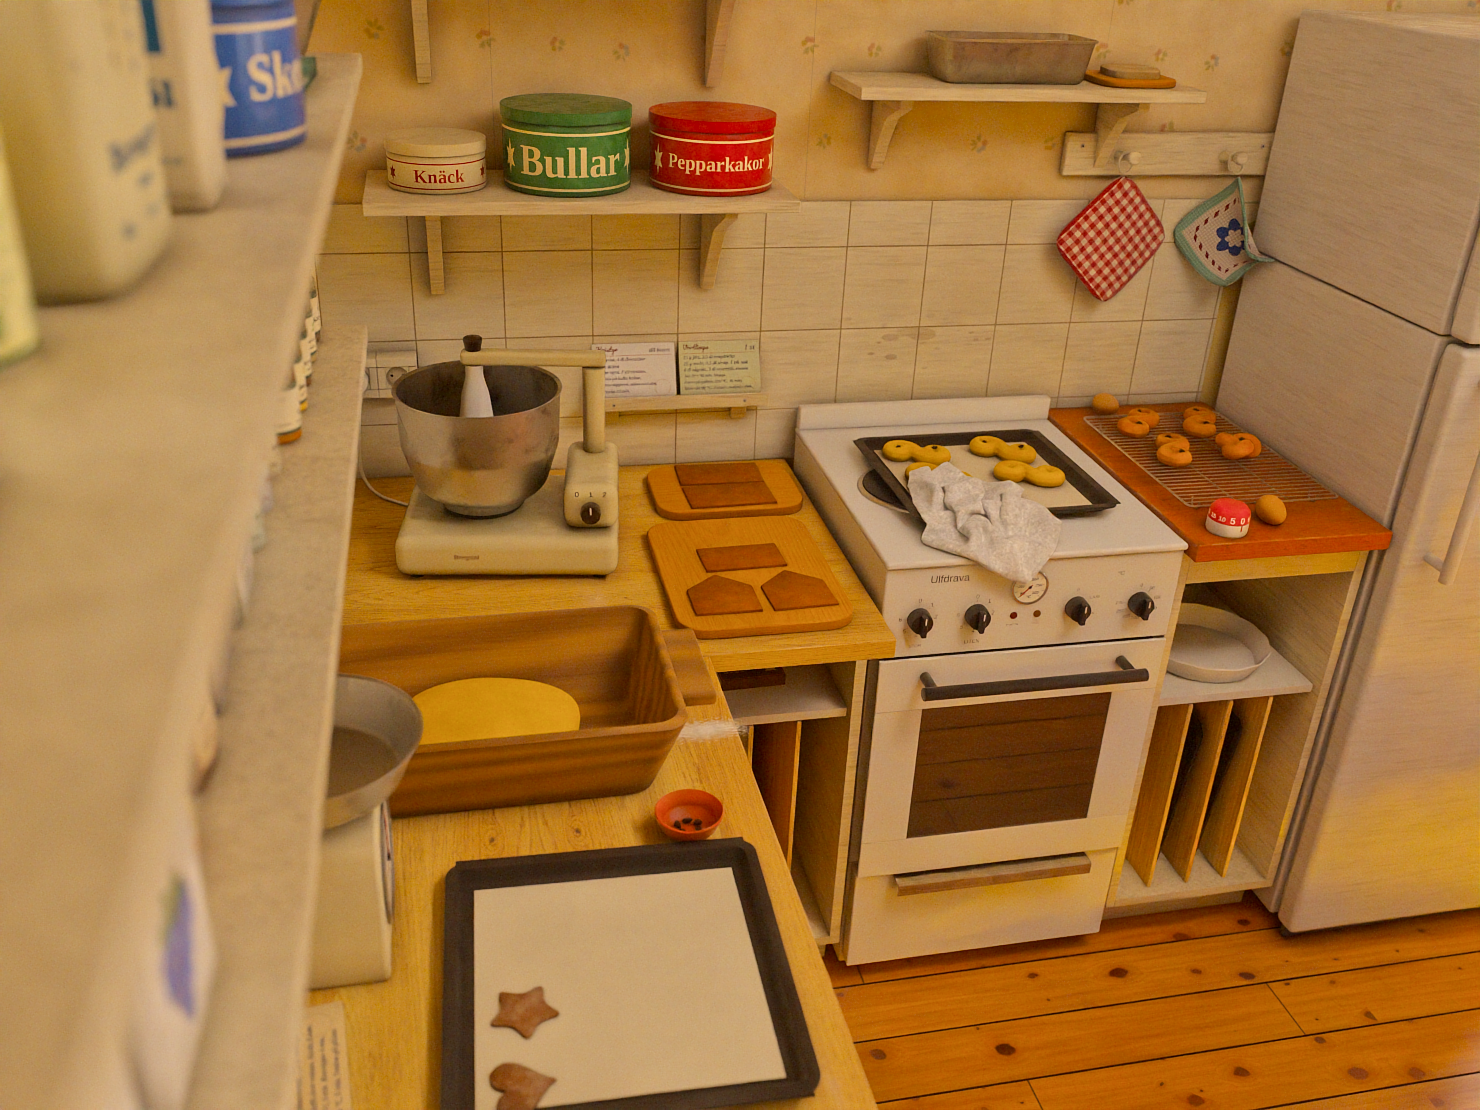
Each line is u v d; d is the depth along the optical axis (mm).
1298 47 2319
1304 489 2289
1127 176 2422
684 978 1318
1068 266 2470
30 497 422
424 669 1697
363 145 2114
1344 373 2254
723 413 2453
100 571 381
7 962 247
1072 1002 2385
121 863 272
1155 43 2320
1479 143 1932
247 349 557
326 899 1251
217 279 646
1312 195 2307
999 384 2551
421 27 1982
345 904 1257
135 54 630
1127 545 2081
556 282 2274
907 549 2037
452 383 2129
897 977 2421
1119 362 2587
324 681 874
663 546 2129
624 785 1563
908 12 2204
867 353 2461
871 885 2295
